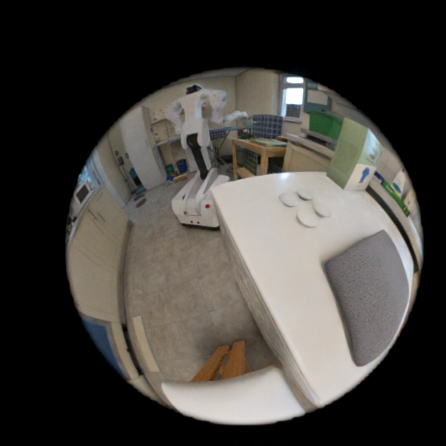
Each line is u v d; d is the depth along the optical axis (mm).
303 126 778
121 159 1176
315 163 545
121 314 643
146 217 1422
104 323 336
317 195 216
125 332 588
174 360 562
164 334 681
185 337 694
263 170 924
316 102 387
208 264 1038
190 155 1749
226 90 955
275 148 732
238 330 750
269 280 126
